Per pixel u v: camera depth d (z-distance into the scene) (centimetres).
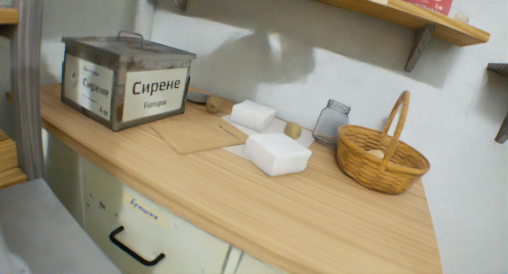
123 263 59.6
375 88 77.0
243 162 57.9
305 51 82.8
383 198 57.1
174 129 63.6
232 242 39.4
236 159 58.4
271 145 56.0
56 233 31.9
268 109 79.2
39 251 28.6
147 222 50.4
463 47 62.7
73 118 57.7
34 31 37.0
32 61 38.8
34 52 38.5
